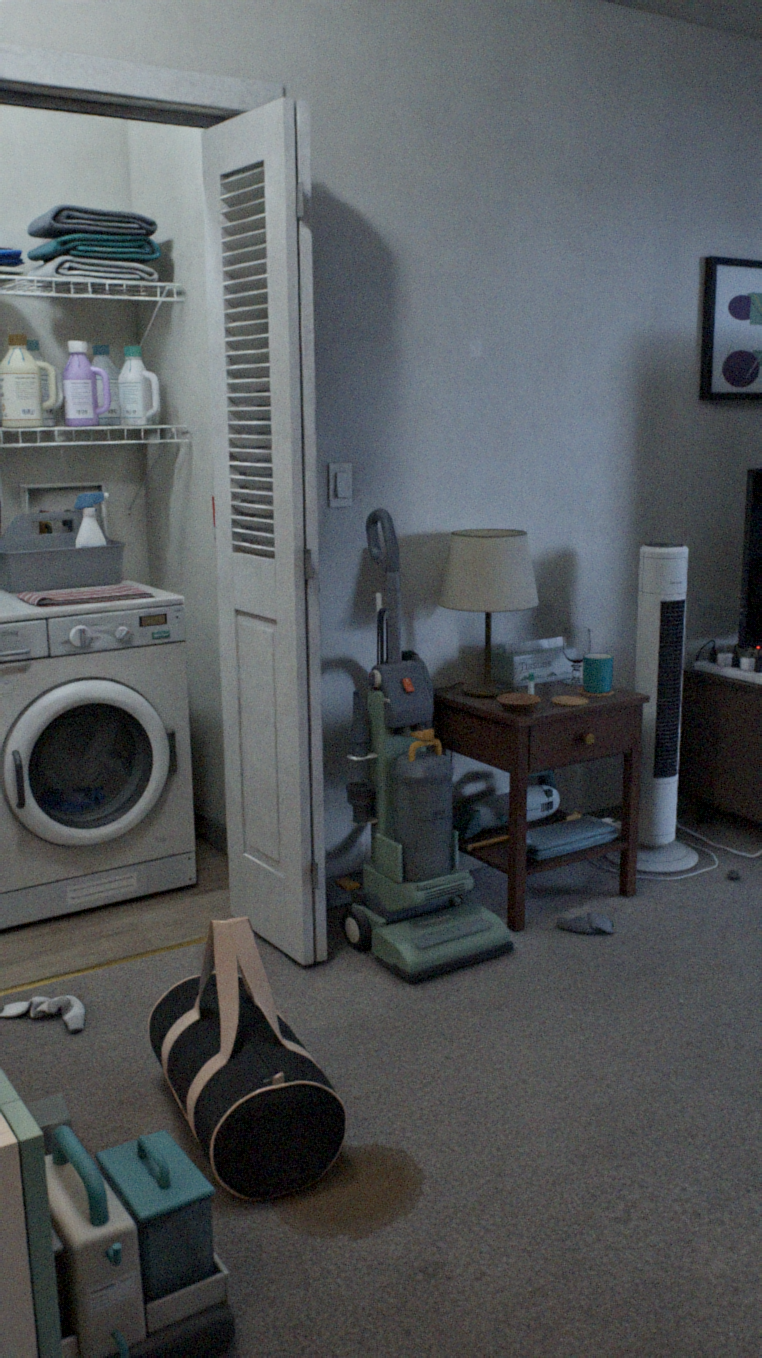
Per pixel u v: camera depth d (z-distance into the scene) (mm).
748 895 3343
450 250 3143
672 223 3551
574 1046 2563
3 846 3091
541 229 3292
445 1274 1887
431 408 3198
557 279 3353
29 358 3300
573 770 3726
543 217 3288
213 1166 2016
